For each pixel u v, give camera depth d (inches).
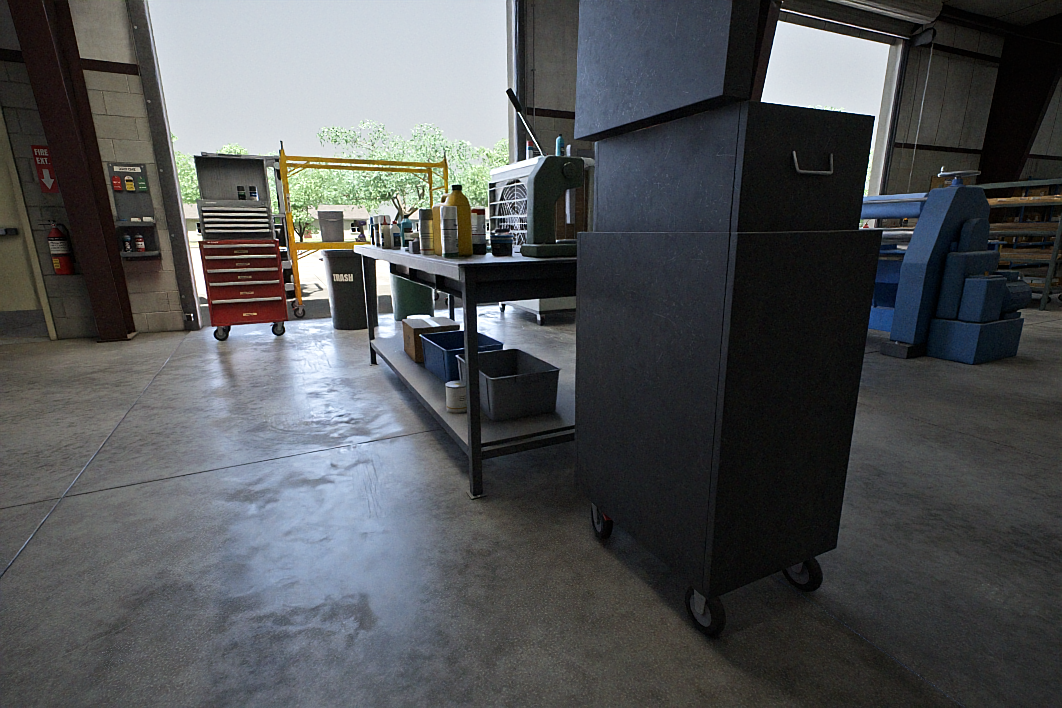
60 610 56.97
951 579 60.50
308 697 45.88
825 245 45.58
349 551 66.27
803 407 48.98
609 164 57.12
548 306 213.02
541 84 265.66
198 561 64.77
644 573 61.54
